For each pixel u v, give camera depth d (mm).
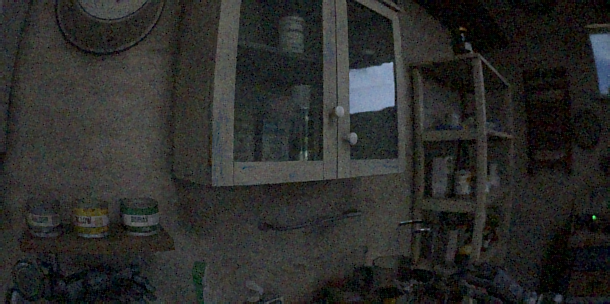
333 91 699
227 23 524
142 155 631
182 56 654
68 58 504
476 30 1786
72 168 514
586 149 1447
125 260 579
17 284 255
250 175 550
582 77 1461
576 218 1190
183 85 631
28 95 435
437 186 1364
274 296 780
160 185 657
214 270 733
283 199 893
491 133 1214
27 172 431
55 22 469
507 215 1590
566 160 1572
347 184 1078
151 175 644
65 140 504
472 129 1171
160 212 652
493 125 1319
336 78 712
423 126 1378
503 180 1990
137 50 622
